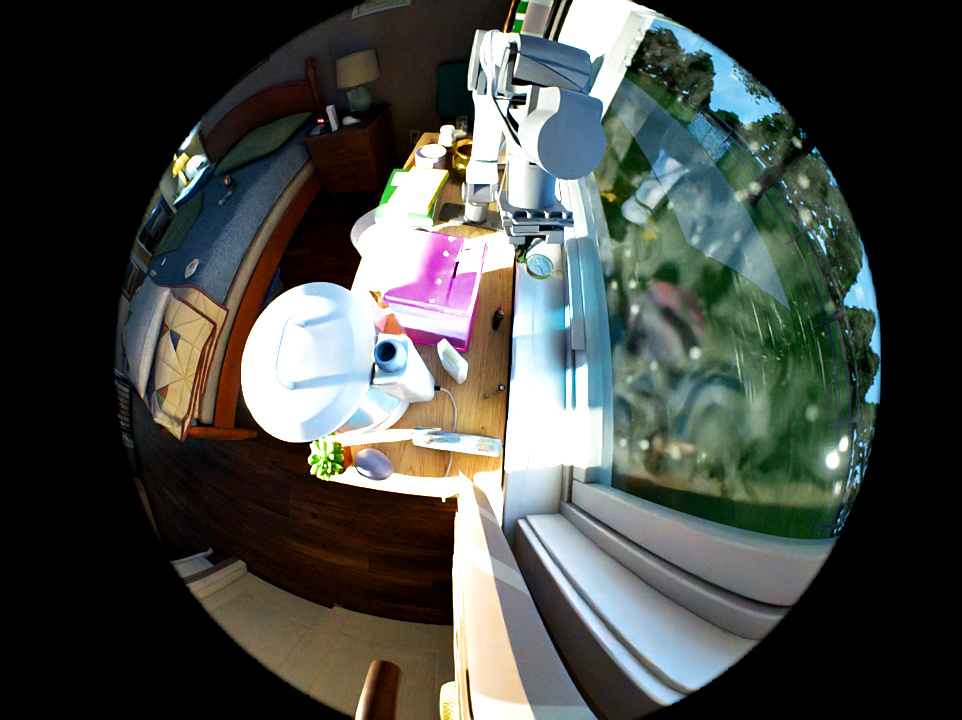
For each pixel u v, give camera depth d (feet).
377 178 3.787
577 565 0.567
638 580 0.441
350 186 3.868
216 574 1.288
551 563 0.614
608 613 0.336
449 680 1.497
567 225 0.780
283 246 3.300
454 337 1.424
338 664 1.186
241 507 2.633
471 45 1.953
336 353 0.731
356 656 1.514
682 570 0.365
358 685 0.914
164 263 1.489
